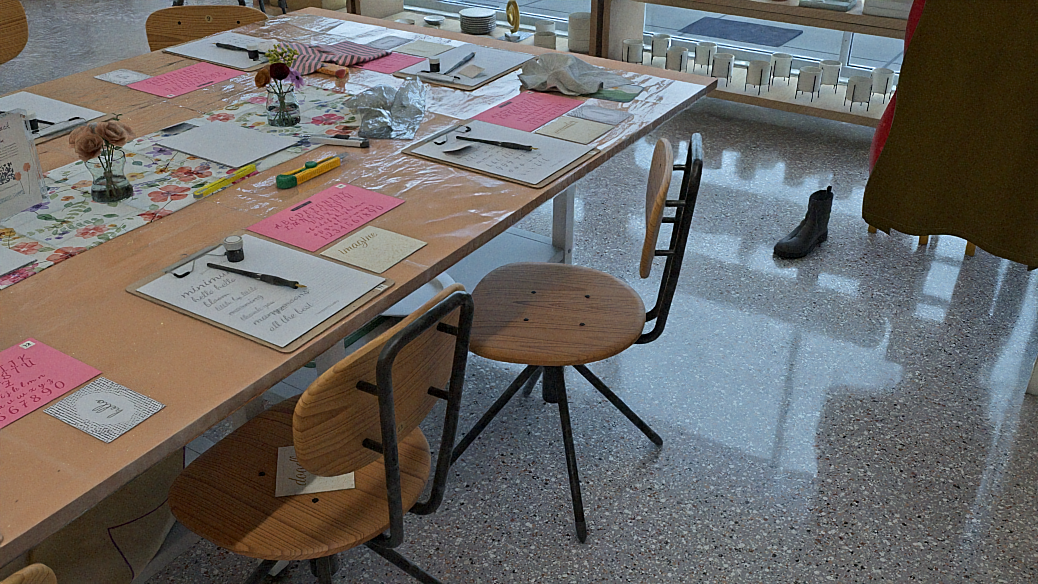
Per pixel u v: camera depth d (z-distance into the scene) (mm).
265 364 1316
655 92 2346
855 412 2492
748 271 3155
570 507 2178
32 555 1673
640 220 3488
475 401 2527
